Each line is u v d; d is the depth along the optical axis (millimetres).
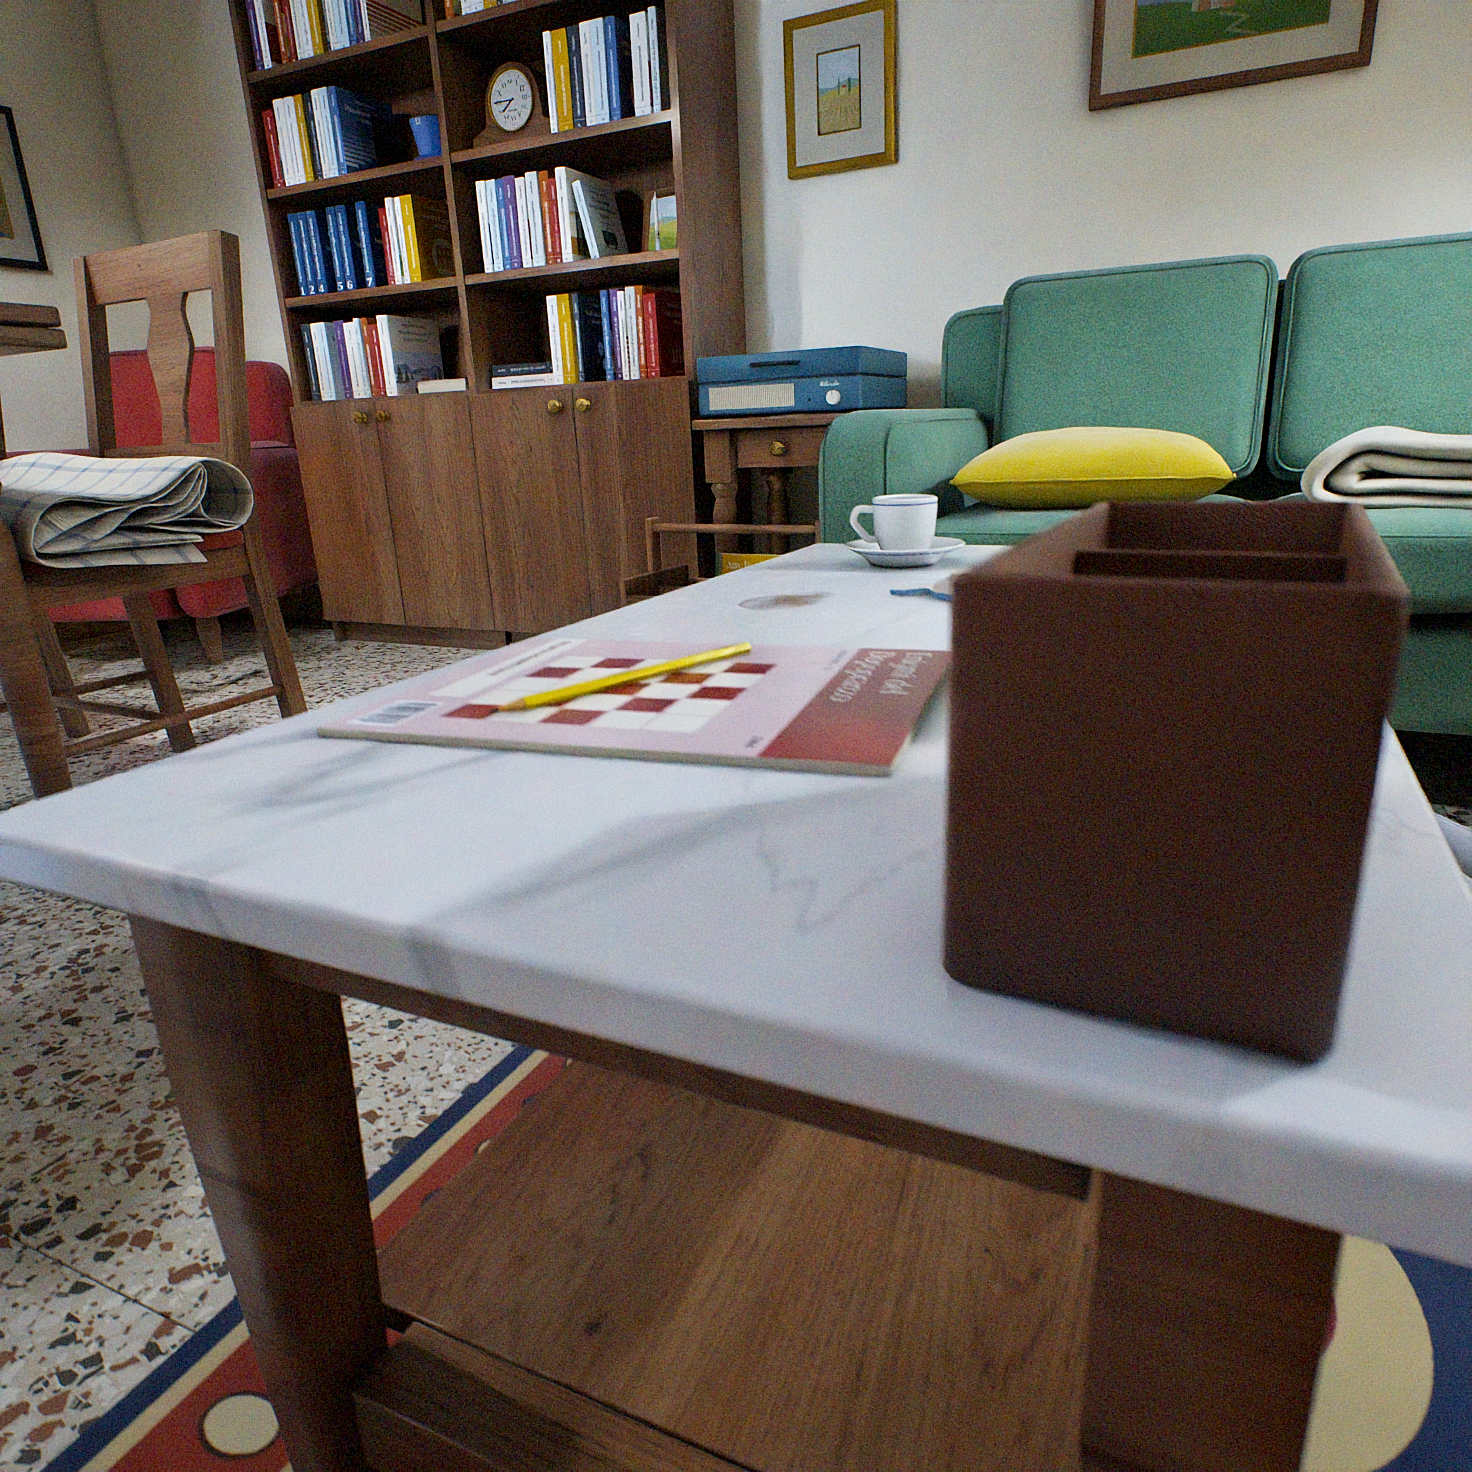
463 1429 449
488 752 435
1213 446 1886
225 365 1601
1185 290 1878
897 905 282
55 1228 781
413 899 299
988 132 2159
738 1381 464
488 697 507
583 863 319
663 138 2277
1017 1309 495
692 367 2288
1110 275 1951
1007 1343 477
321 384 2814
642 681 526
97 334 1762
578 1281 522
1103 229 2119
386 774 412
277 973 396
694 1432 441
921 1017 229
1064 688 208
